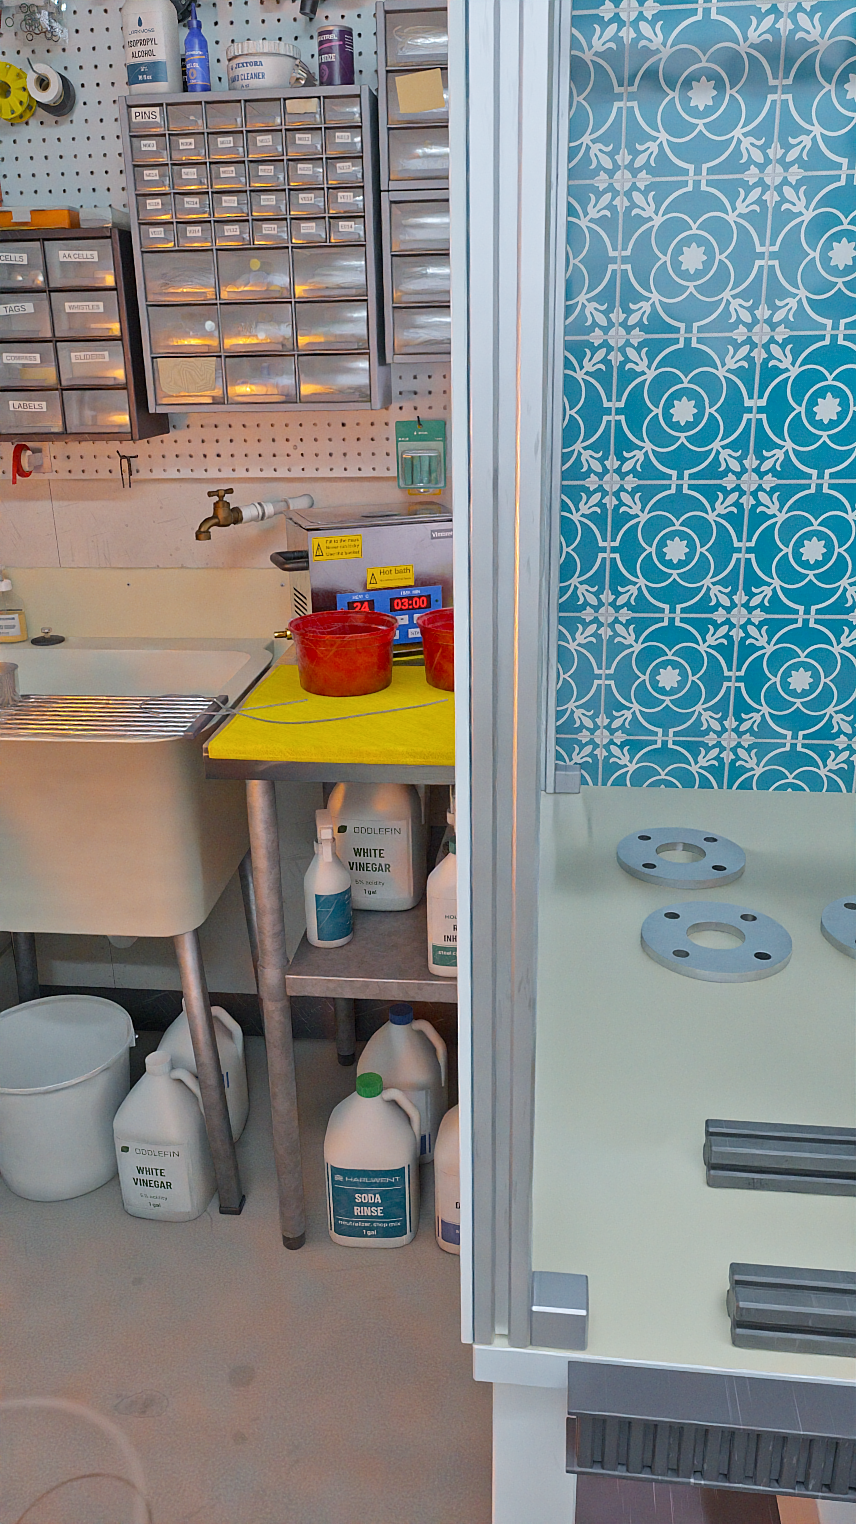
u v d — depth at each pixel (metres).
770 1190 0.695
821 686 1.264
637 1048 0.839
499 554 0.455
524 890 0.498
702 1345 0.590
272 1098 1.759
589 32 1.076
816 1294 0.588
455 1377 1.624
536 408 0.428
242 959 2.386
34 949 2.258
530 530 0.444
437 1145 1.815
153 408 1.832
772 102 1.077
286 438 1.984
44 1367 1.653
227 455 2.005
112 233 1.747
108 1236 1.896
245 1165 2.054
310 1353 1.667
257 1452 1.519
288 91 1.653
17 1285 1.800
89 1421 1.568
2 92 1.820
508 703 0.476
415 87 1.634
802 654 1.254
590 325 1.165
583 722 1.313
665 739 1.308
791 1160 0.684
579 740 1.321
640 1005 0.893
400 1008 2.028
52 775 1.643
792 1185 0.690
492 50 0.389
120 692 2.076
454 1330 1.701
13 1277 1.816
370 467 1.985
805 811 1.253
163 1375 1.636
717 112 1.086
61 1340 1.698
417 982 1.641
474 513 0.444
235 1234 1.895
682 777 1.321
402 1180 1.812
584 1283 0.596
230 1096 2.072
